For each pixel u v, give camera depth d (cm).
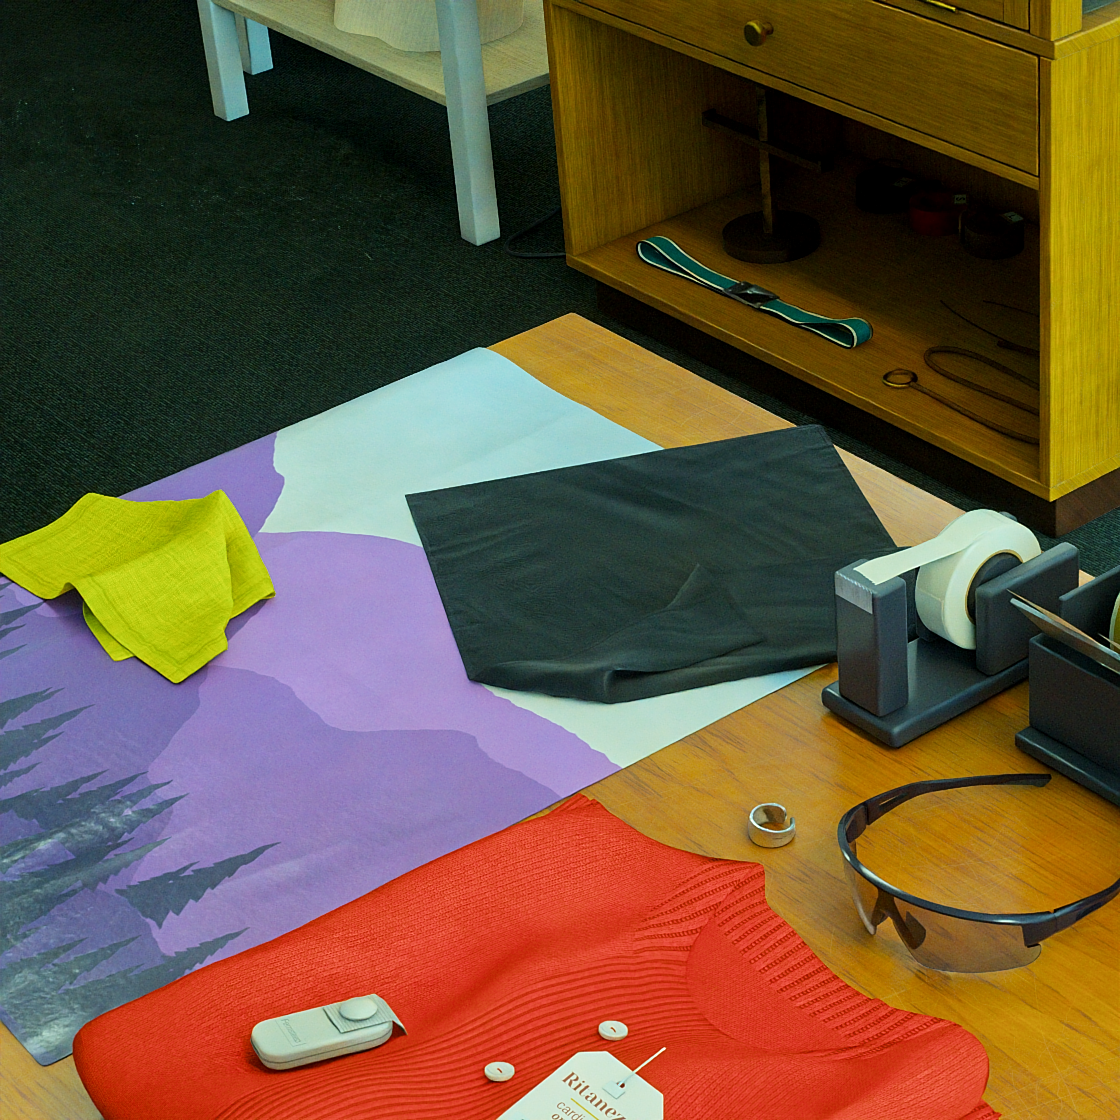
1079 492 326.9
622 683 146.7
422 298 395.7
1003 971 125.4
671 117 383.8
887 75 315.8
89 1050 119.6
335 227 418.6
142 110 464.7
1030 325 354.5
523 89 403.5
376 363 379.9
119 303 402.6
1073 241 306.6
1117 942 126.4
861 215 386.2
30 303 405.1
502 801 139.1
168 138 453.5
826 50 322.7
